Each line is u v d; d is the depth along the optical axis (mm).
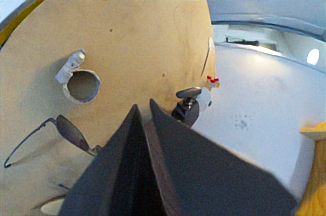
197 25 201
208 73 367
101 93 117
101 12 73
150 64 155
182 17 157
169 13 133
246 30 2273
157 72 172
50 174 77
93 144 130
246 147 258
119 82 130
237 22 904
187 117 251
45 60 55
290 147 135
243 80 405
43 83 60
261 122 264
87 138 120
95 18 73
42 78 58
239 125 319
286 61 262
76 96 94
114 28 93
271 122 234
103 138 141
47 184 71
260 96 313
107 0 69
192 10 166
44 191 64
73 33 65
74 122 100
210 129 384
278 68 290
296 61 204
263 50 385
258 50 410
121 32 102
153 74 168
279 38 1335
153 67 162
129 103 156
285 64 263
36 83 54
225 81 466
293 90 199
